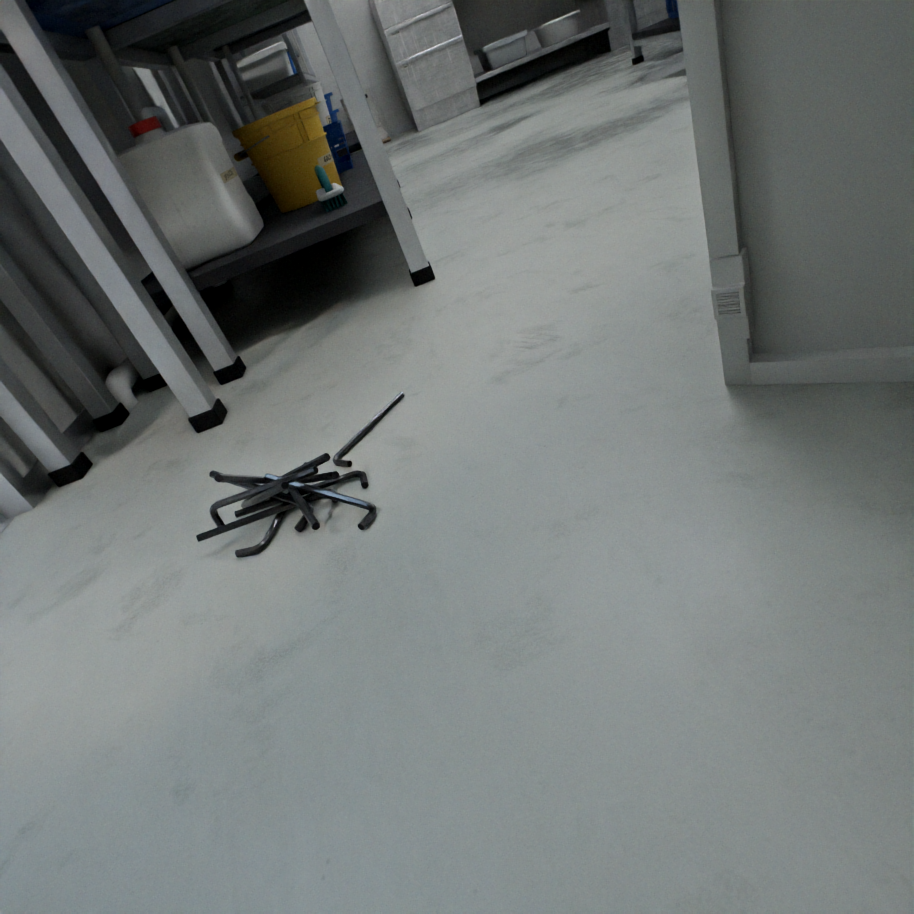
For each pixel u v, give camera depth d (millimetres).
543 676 424
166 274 1090
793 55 456
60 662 632
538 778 368
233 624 587
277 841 392
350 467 760
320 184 1559
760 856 300
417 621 508
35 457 1059
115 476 1002
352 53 4731
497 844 346
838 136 473
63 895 412
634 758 358
